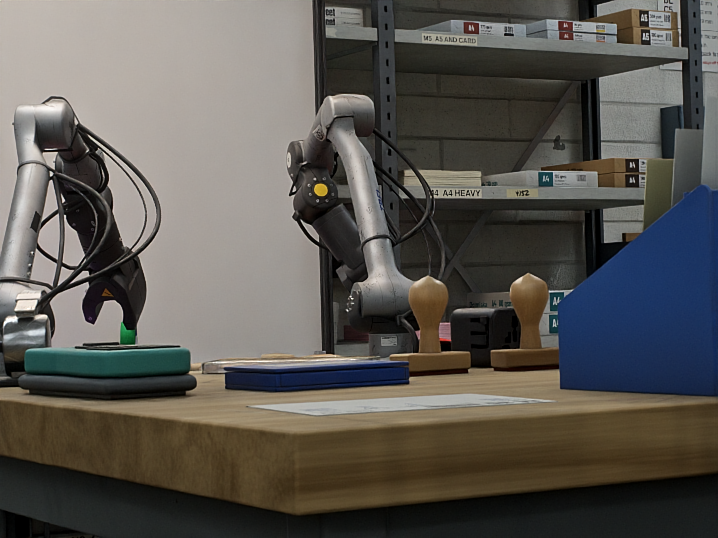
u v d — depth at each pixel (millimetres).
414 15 4404
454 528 887
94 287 2806
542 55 4101
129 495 1064
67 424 1063
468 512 892
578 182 4102
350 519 852
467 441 853
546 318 4044
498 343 1426
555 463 880
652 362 1016
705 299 977
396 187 3808
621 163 4169
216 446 877
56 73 3282
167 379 1127
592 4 4612
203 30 3446
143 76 3375
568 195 4052
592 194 4088
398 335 2527
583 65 4304
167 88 3401
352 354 3741
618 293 1041
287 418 891
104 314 3318
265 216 3506
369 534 858
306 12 3570
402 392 1102
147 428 954
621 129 4735
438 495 844
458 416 871
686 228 990
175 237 3400
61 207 2378
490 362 1428
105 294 2812
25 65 3250
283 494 814
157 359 1124
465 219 4464
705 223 976
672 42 4265
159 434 940
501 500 902
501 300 4158
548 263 4600
